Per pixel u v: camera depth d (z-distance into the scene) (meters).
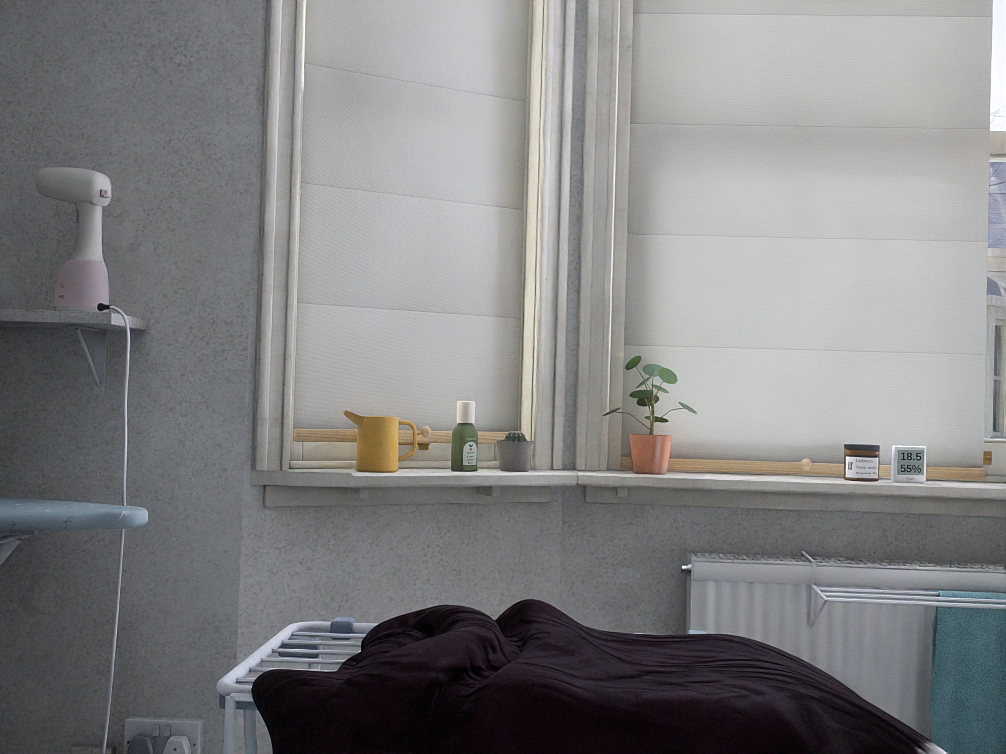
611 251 2.778
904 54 2.805
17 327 2.448
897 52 2.806
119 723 2.419
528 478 2.616
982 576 2.605
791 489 2.657
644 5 2.837
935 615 2.577
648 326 2.814
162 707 2.416
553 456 2.754
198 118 2.441
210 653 2.414
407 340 2.624
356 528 2.538
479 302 2.713
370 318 2.582
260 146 2.441
